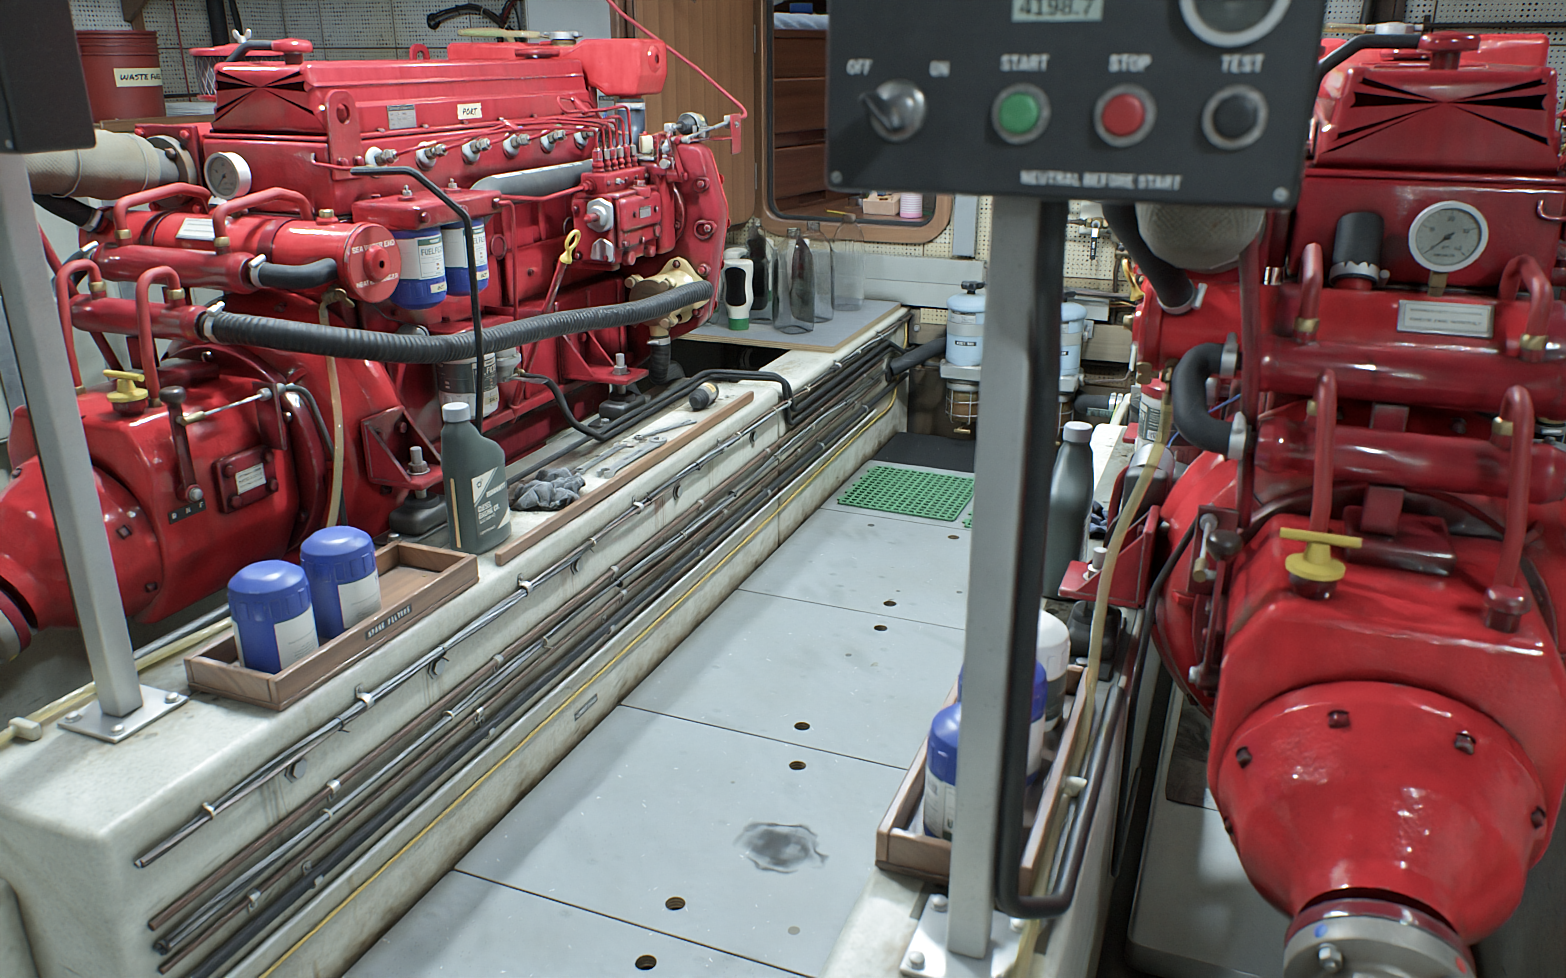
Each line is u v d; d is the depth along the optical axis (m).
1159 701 2.189
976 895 0.914
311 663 1.332
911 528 2.775
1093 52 0.614
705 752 1.893
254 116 1.775
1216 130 0.595
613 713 2.005
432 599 1.524
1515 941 1.372
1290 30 0.577
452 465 1.648
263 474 1.662
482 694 1.620
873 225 3.433
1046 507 0.800
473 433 1.649
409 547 1.633
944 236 3.368
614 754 1.888
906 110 0.652
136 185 1.771
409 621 1.487
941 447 3.350
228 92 1.779
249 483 1.640
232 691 1.318
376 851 1.458
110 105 3.111
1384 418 1.115
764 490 2.525
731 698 2.050
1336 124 1.235
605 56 2.376
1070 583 1.395
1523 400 0.973
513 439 2.238
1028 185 0.649
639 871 1.619
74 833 1.105
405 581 1.598
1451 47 1.210
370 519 1.826
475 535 1.684
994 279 0.751
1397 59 1.785
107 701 1.273
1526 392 0.985
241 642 1.334
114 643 1.254
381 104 1.840
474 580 1.605
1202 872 1.727
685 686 2.089
